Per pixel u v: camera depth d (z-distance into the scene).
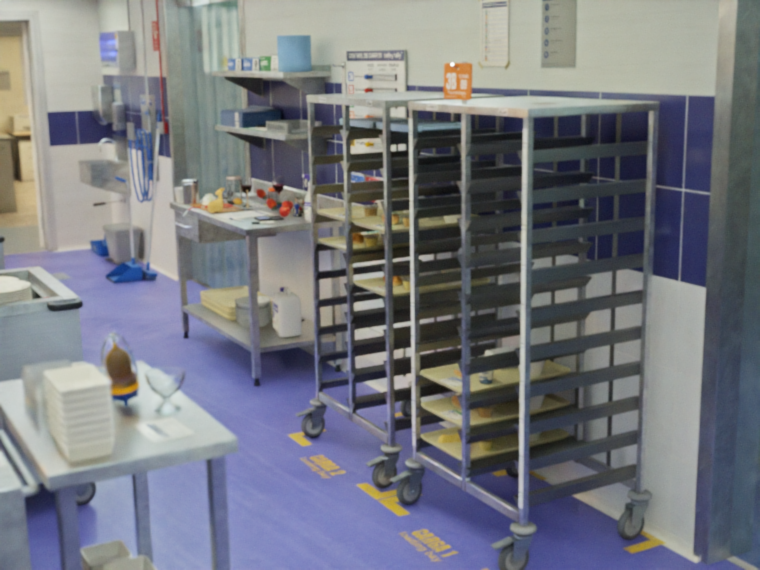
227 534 2.683
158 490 4.575
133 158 9.624
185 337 7.021
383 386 5.882
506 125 4.600
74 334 4.217
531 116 3.448
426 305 4.876
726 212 3.559
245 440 5.149
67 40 9.993
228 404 5.684
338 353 5.111
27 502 4.476
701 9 3.563
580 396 4.253
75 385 2.584
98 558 2.974
